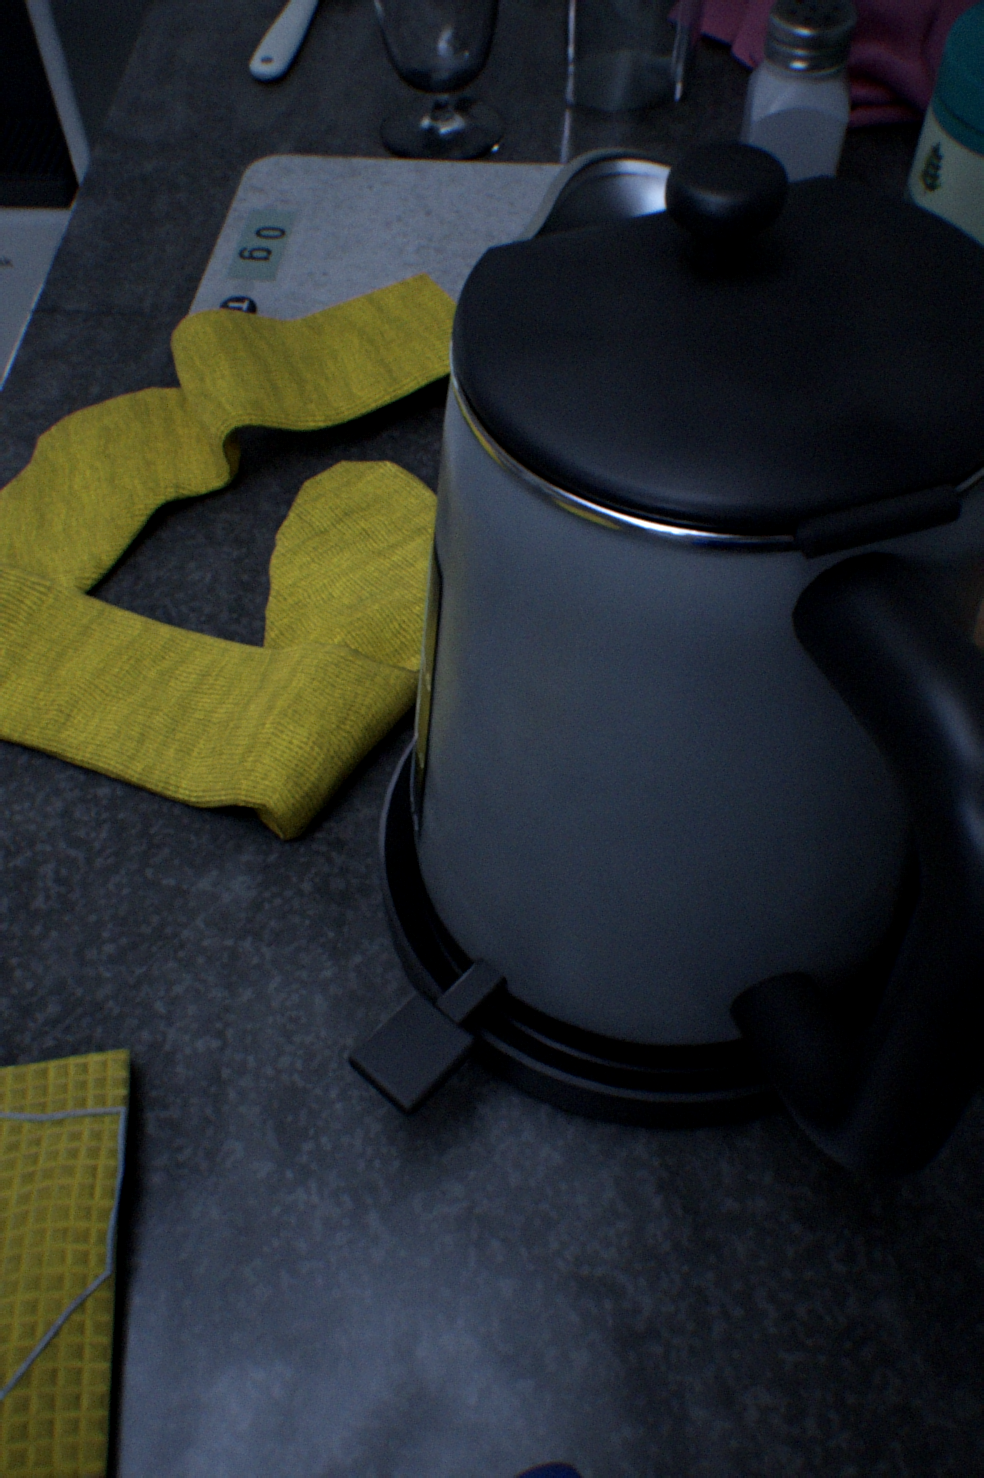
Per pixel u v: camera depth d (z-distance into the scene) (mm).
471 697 308
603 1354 350
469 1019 367
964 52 562
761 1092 369
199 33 820
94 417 580
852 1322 353
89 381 613
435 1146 385
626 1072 379
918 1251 364
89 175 724
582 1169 379
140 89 780
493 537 269
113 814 461
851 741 282
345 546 528
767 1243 366
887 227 277
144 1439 342
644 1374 347
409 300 600
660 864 307
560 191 308
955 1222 368
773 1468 333
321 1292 361
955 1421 339
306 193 674
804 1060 325
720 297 260
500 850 334
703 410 242
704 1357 349
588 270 270
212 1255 368
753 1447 336
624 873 313
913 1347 349
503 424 250
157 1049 406
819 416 240
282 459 576
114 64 1382
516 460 251
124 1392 348
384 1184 378
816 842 306
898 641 228
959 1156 379
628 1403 343
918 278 264
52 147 1371
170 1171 383
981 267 270
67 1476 330
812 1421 339
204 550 542
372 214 660
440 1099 393
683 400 244
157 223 693
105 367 619
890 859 335
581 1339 352
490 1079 397
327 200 669
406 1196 376
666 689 266
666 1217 370
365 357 579
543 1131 386
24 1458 330
